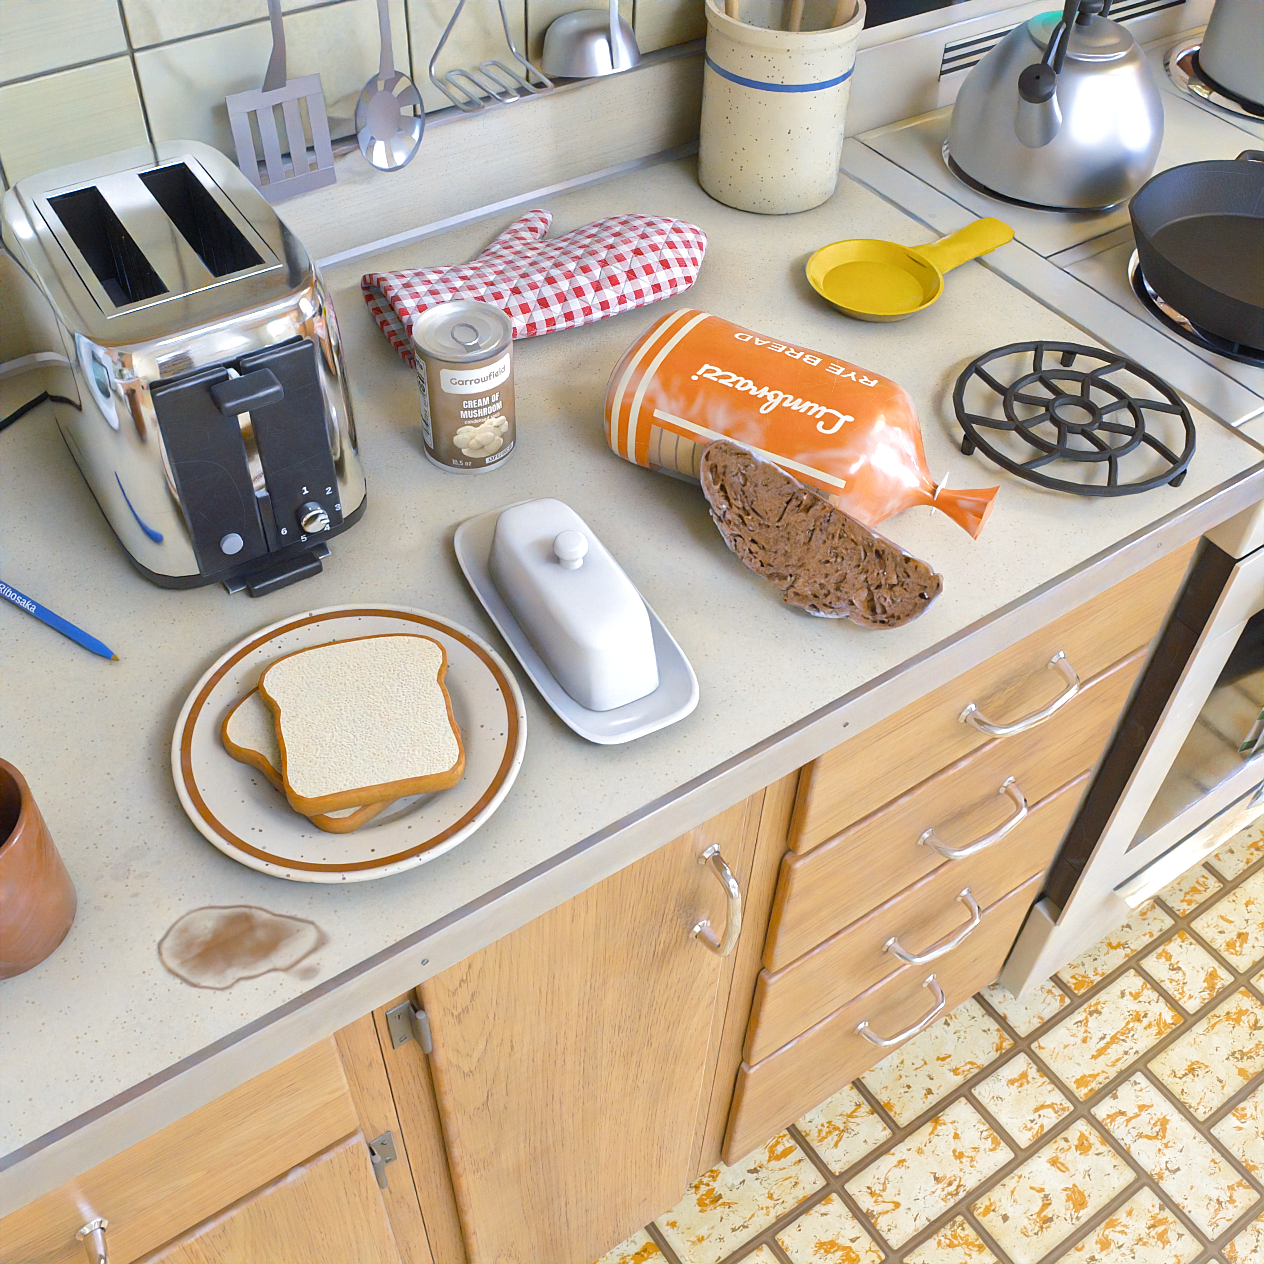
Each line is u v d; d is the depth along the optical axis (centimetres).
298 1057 75.4
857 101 133.8
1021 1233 150.4
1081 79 119.4
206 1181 78.3
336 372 83.5
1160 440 102.3
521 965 84.2
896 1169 155.1
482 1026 86.5
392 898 73.3
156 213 84.3
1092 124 120.2
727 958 108.5
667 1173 131.5
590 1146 113.3
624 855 78.7
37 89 93.0
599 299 107.5
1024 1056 165.1
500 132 116.8
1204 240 121.5
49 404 101.3
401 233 117.5
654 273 109.4
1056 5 141.9
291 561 88.8
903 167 132.0
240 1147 78.1
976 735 105.1
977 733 104.9
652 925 91.9
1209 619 114.6
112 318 76.7
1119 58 120.5
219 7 96.8
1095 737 123.2
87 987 69.0
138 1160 72.4
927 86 138.3
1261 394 108.7
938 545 93.6
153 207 84.8
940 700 96.5
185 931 71.4
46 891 67.7
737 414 89.9
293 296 79.0
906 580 85.2
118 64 95.2
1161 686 124.3
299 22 101.1
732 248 118.7
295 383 80.6
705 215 122.4
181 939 71.1
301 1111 79.6
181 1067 66.2
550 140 120.4
